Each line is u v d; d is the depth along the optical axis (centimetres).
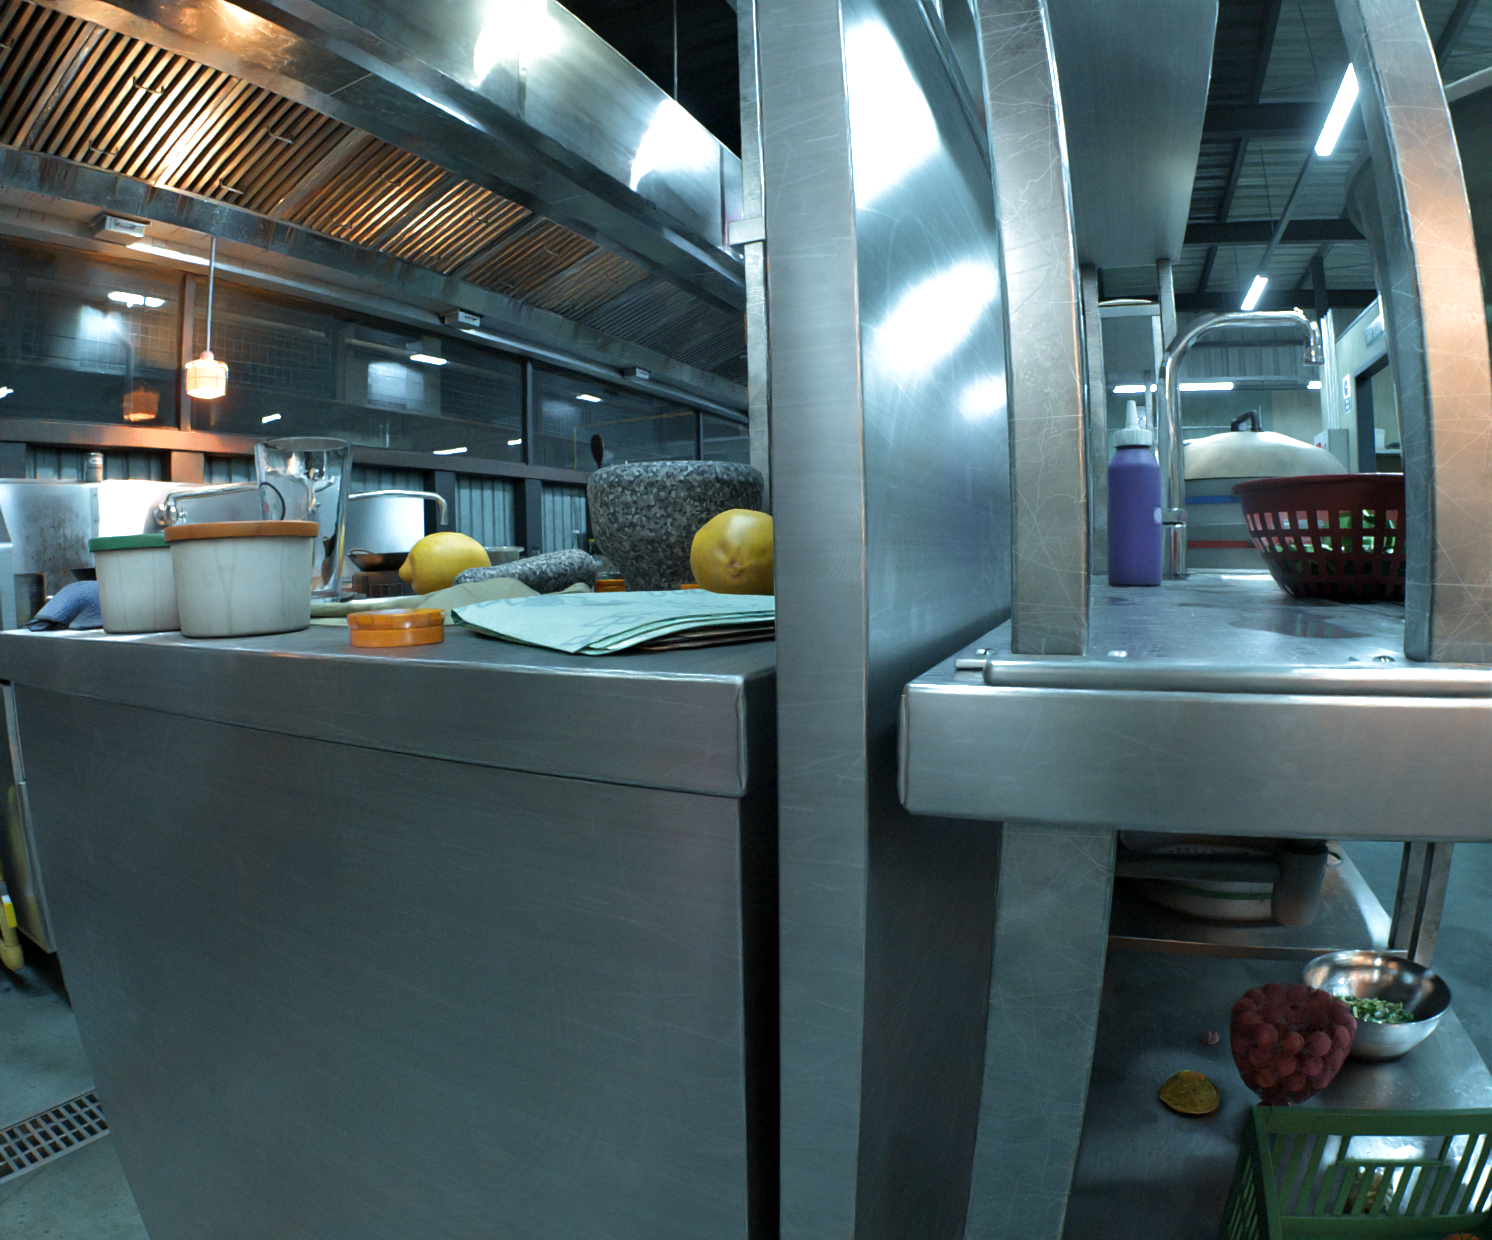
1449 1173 66.4
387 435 660.3
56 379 406.8
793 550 25.2
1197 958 131.9
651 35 332.3
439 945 34.1
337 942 37.5
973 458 41.7
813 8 23.2
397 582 265.1
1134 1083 99.3
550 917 31.1
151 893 46.7
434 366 833.9
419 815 33.7
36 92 163.1
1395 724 18.1
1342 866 164.8
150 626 50.7
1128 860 106.7
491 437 778.1
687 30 364.3
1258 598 60.3
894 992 29.1
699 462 72.4
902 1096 31.6
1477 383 18.7
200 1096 47.8
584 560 87.1
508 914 32.1
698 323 500.6
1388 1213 61.0
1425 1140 73.4
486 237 337.8
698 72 406.0
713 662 29.7
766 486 91.2
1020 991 25.6
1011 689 22.7
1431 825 17.7
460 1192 35.9
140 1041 51.4
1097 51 67.4
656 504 71.9
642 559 74.5
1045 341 24.4
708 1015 28.3
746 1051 28.0
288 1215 44.8
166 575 51.0
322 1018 39.0
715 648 34.3
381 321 360.6
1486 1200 55.7
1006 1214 26.2
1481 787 17.0
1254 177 485.0
